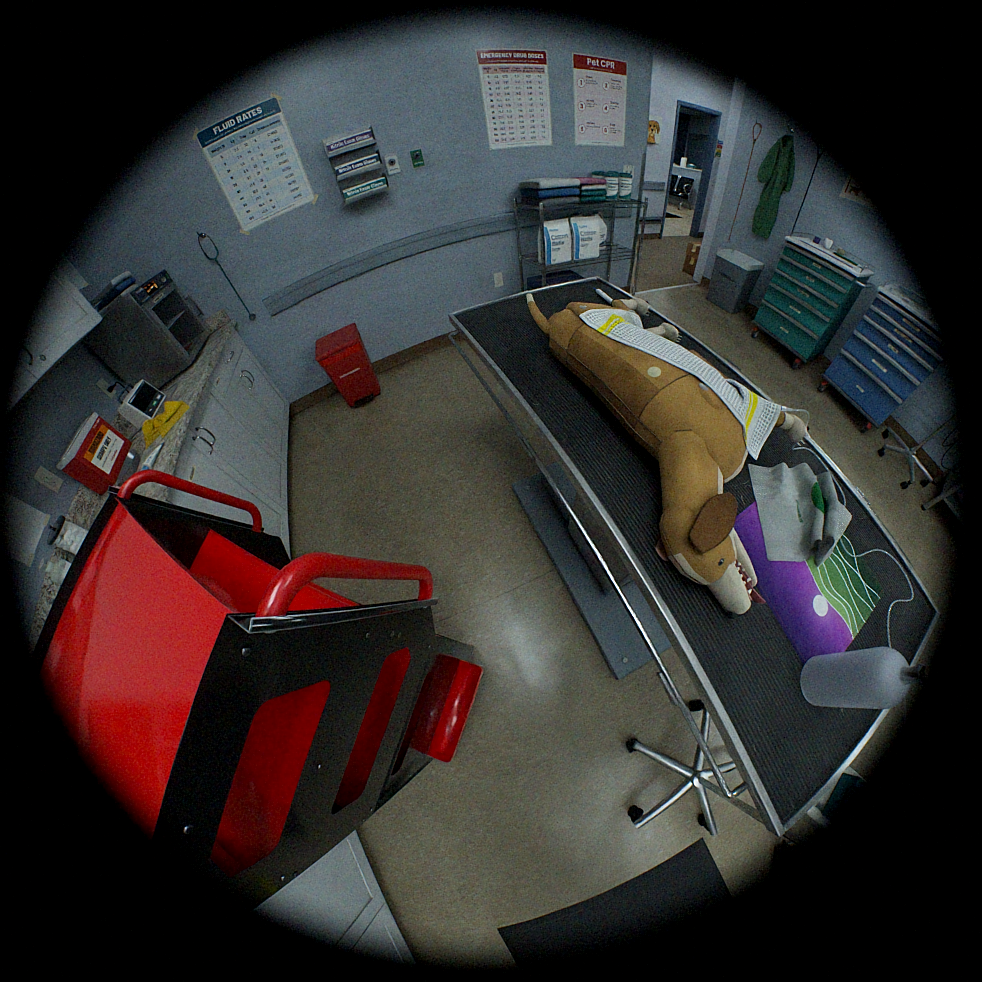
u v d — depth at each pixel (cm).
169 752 12.8
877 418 119.2
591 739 92.2
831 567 36.5
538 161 136.0
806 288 132.2
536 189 136.5
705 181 281.8
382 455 180.2
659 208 312.3
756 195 148.0
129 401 84.9
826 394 158.8
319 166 102.1
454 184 136.8
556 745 93.2
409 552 145.5
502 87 93.0
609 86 97.0
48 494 53.7
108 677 16.1
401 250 159.6
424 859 71.2
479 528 147.2
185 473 85.7
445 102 94.7
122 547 25.1
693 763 71.8
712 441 39.6
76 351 70.6
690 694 93.1
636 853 62.8
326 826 27.8
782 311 161.4
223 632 16.6
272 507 141.1
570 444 59.5
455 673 86.7
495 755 94.1
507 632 120.4
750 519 45.1
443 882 65.0
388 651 42.8
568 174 147.0
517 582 131.1
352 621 33.0
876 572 33.0
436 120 102.0
